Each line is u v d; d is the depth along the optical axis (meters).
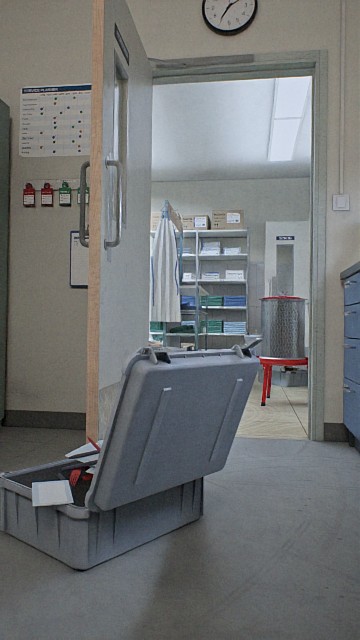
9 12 2.976
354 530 1.497
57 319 2.909
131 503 1.333
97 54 1.893
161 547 1.363
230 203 7.062
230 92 4.455
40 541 1.321
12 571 1.219
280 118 4.830
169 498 1.449
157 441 1.212
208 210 7.107
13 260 2.953
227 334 6.607
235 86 4.343
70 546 1.221
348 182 2.680
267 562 1.285
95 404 1.878
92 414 1.879
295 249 6.715
